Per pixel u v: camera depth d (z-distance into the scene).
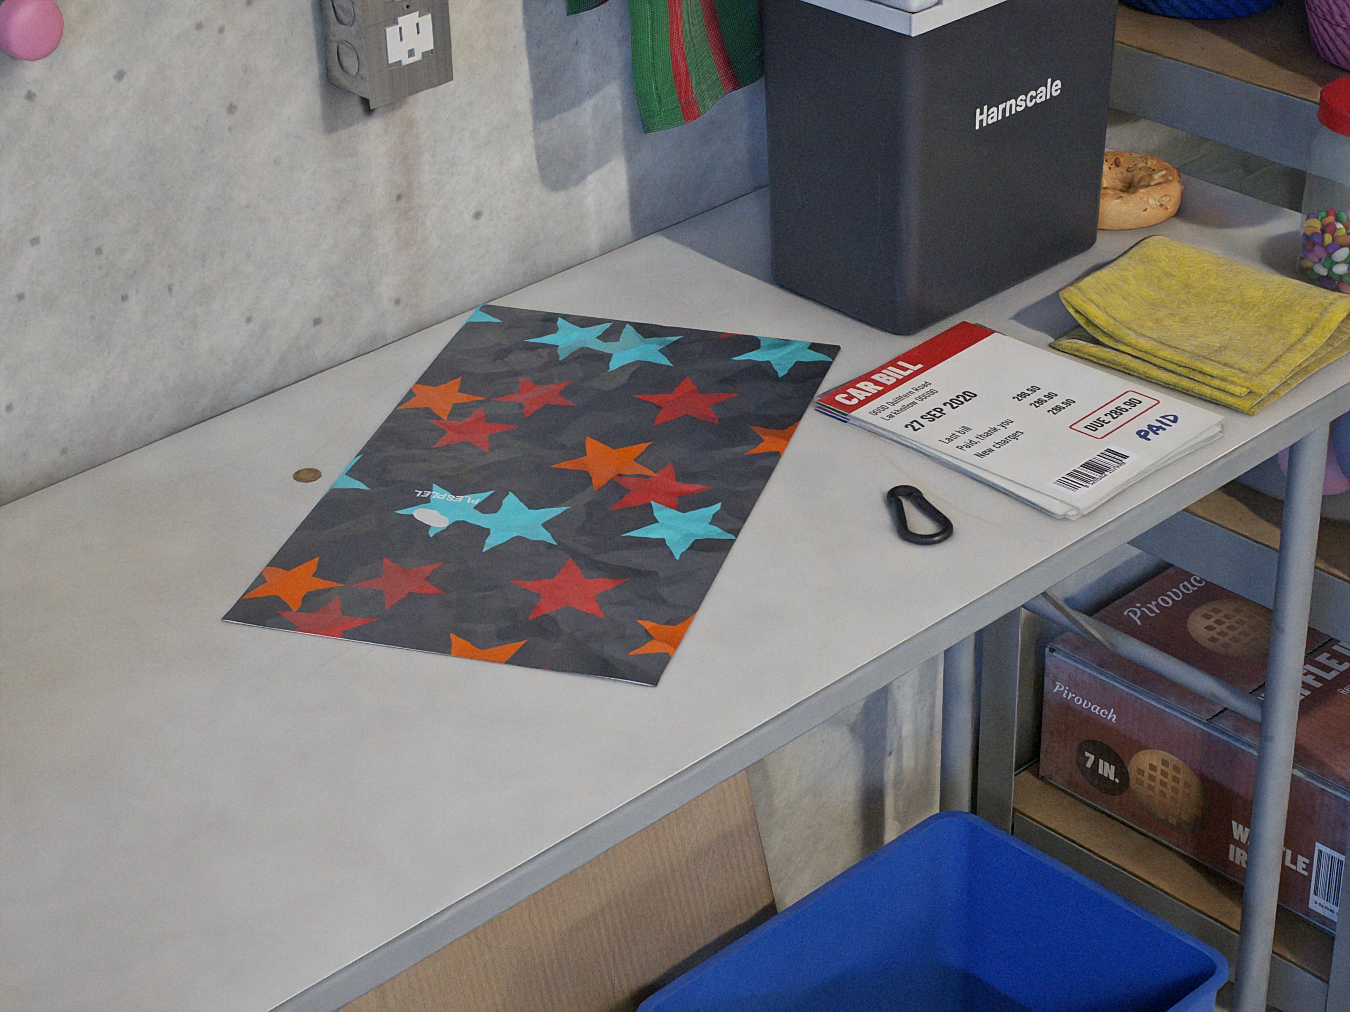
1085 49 1.671
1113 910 1.882
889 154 1.600
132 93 1.501
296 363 1.655
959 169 1.627
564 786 1.269
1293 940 2.160
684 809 1.993
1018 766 2.419
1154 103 1.913
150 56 1.500
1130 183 1.811
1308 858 2.146
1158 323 1.632
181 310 1.579
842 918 1.918
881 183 1.615
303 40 1.570
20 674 1.362
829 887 1.899
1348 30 1.831
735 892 2.036
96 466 1.547
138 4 1.483
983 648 2.264
